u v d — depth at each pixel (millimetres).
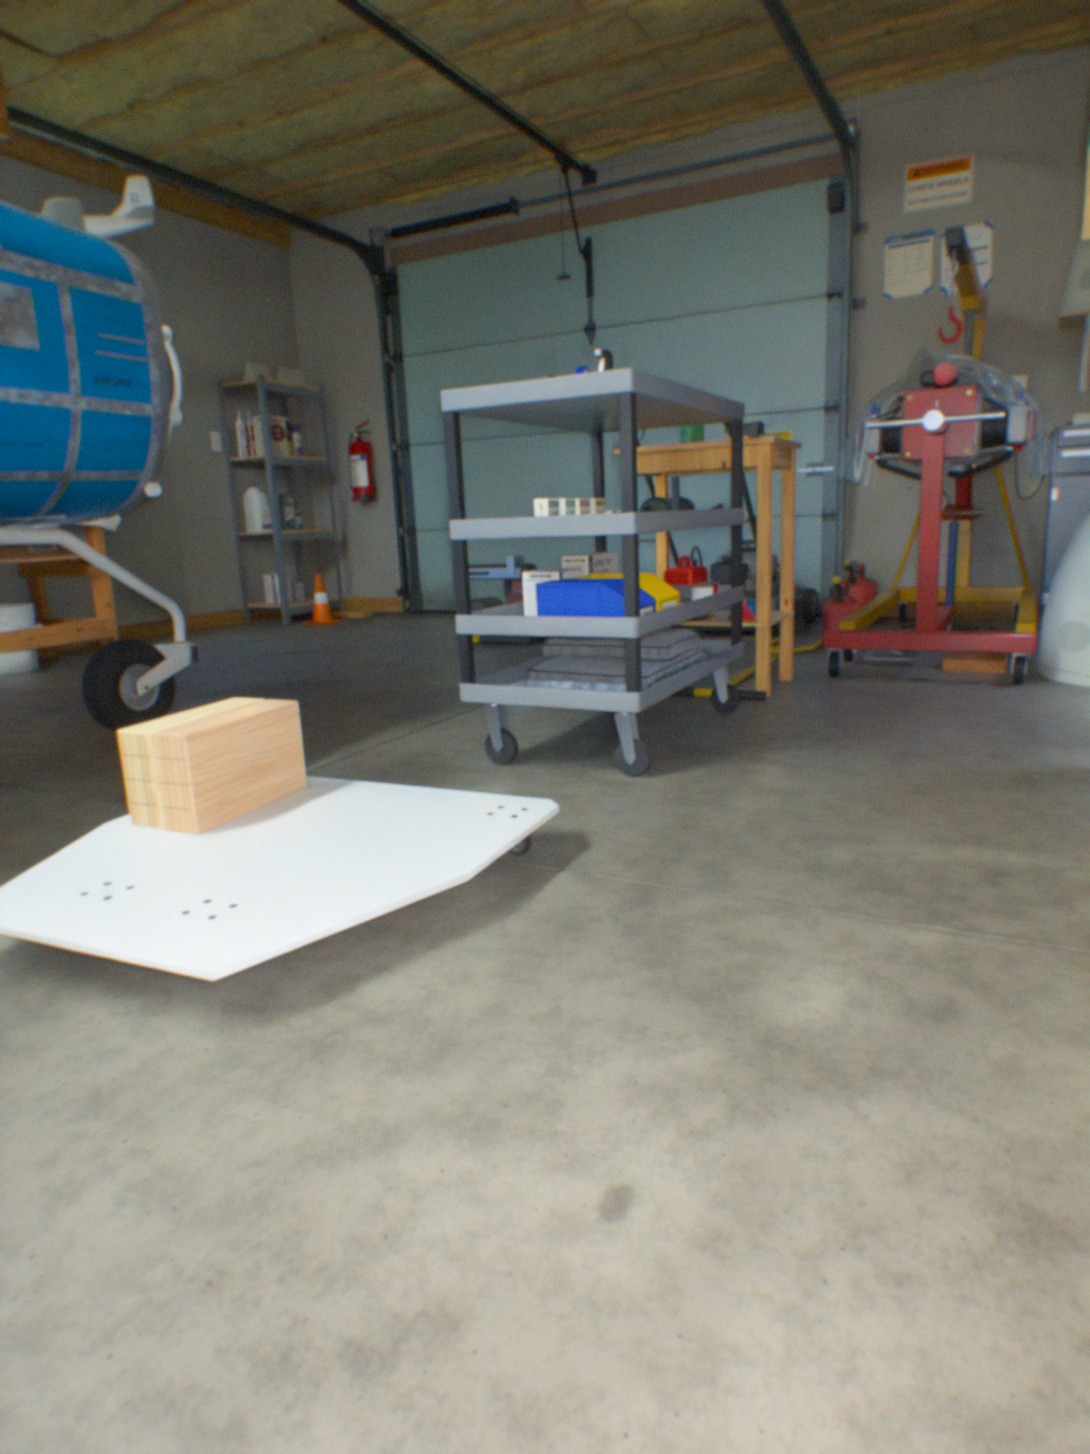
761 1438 595
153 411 2215
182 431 5437
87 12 3454
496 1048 1046
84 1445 609
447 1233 777
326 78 4041
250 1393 641
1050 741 2253
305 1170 861
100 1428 620
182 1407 633
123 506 2344
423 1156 873
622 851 1641
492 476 5696
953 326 4426
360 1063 1029
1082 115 4027
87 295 2017
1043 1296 691
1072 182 4094
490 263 5399
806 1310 688
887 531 4761
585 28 3719
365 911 1240
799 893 1431
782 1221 775
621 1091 959
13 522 2165
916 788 1929
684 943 1281
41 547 4186
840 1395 621
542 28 3708
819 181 4513
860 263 4551
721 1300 700
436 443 5835
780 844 1642
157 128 4439
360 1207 811
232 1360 667
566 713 2813
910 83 4293
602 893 1463
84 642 4959
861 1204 790
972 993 1119
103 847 1540
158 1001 1184
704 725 2578
